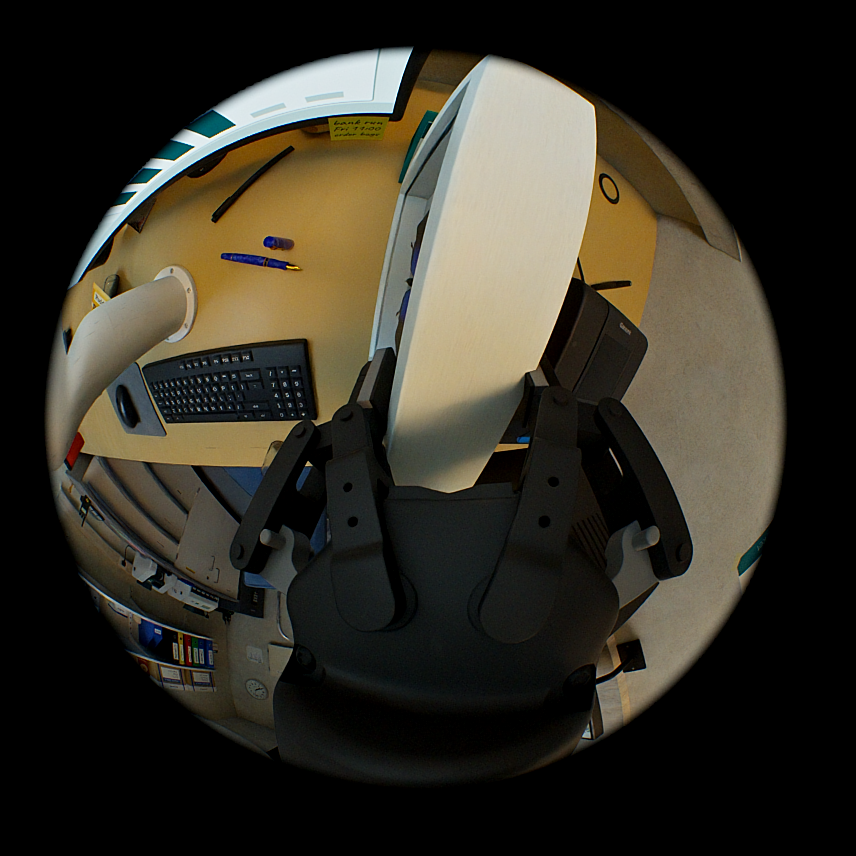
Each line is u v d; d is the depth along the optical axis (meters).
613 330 0.178
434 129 0.050
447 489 0.107
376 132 0.085
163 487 0.770
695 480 0.207
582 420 0.059
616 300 0.301
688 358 0.223
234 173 0.095
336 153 0.127
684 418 0.250
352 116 0.055
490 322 0.059
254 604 1.377
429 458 0.090
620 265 0.251
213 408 0.286
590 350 0.190
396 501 0.054
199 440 0.334
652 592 0.228
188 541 0.894
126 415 0.203
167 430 0.296
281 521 0.061
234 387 0.275
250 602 1.351
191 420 0.287
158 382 0.221
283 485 0.062
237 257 0.174
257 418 0.320
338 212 0.185
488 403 0.077
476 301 0.055
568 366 0.199
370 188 0.171
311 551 0.067
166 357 0.218
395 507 0.052
